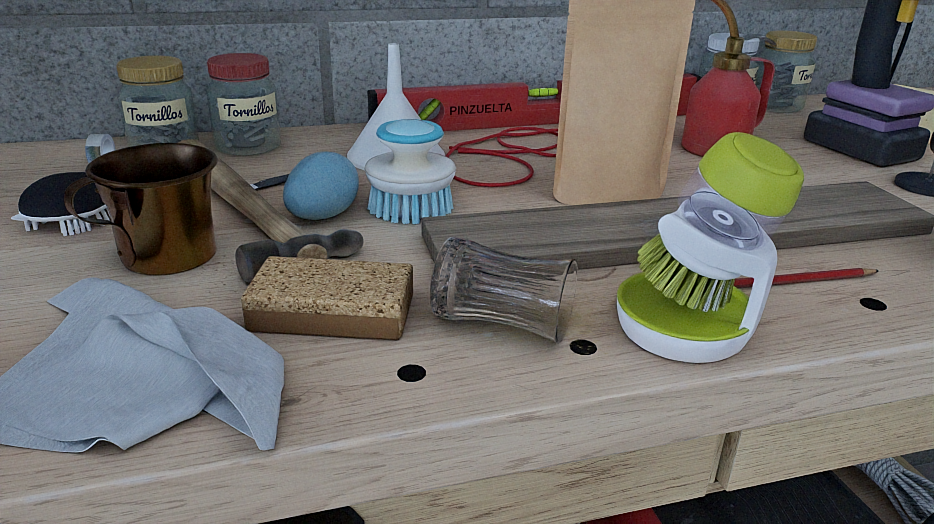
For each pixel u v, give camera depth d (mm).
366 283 514
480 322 526
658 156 719
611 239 611
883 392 526
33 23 802
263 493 411
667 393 465
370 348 494
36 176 752
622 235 619
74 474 386
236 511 412
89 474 387
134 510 392
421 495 524
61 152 817
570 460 468
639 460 572
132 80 760
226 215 679
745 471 615
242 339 473
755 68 976
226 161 805
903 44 961
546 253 586
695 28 1022
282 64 891
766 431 598
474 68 960
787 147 892
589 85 672
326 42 895
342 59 908
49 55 819
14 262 590
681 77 696
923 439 664
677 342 474
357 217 682
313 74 907
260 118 806
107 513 388
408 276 526
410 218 679
